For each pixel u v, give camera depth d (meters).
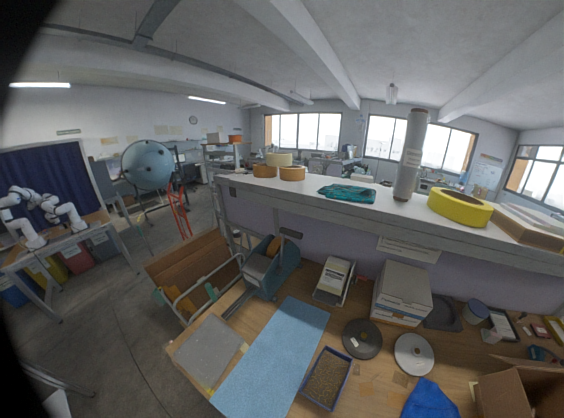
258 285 0.540
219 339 0.402
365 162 5.374
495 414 0.158
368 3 0.985
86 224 0.686
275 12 0.879
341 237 0.730
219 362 0.336
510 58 0.971
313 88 3.881
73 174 0.662
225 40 1.510
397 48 1.684
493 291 0.545
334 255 0.790
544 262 0.236
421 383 0.326
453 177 4.462
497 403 0.174
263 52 1.994
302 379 0.345
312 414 0.264
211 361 0.331
